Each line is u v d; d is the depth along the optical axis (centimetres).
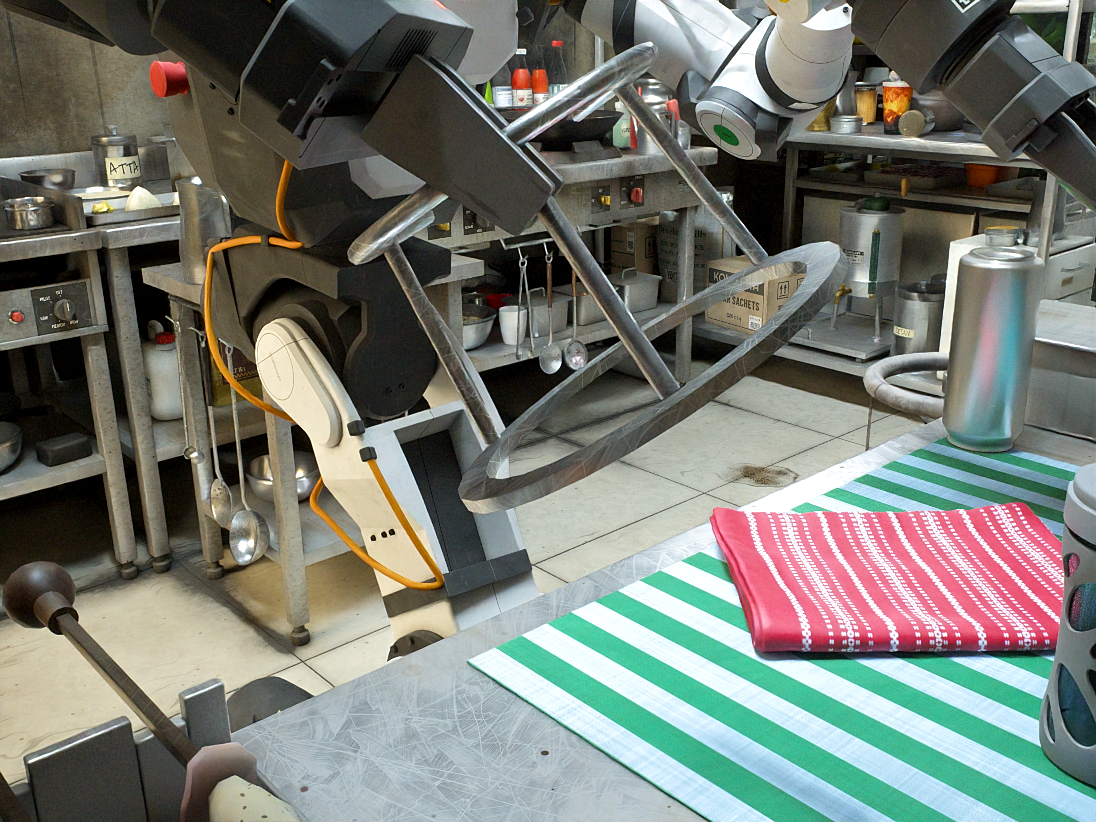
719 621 67.8
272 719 59.2
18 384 282.7
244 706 141.5
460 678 62.6
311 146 32.1
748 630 66.7
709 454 316.2
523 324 317.7
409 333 103.7
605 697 60.3
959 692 60.2
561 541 264.2
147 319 307.3
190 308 229.0
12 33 267.9
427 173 35.2
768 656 63.9
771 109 97.7
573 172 301.2
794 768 54.3
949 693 60.1
